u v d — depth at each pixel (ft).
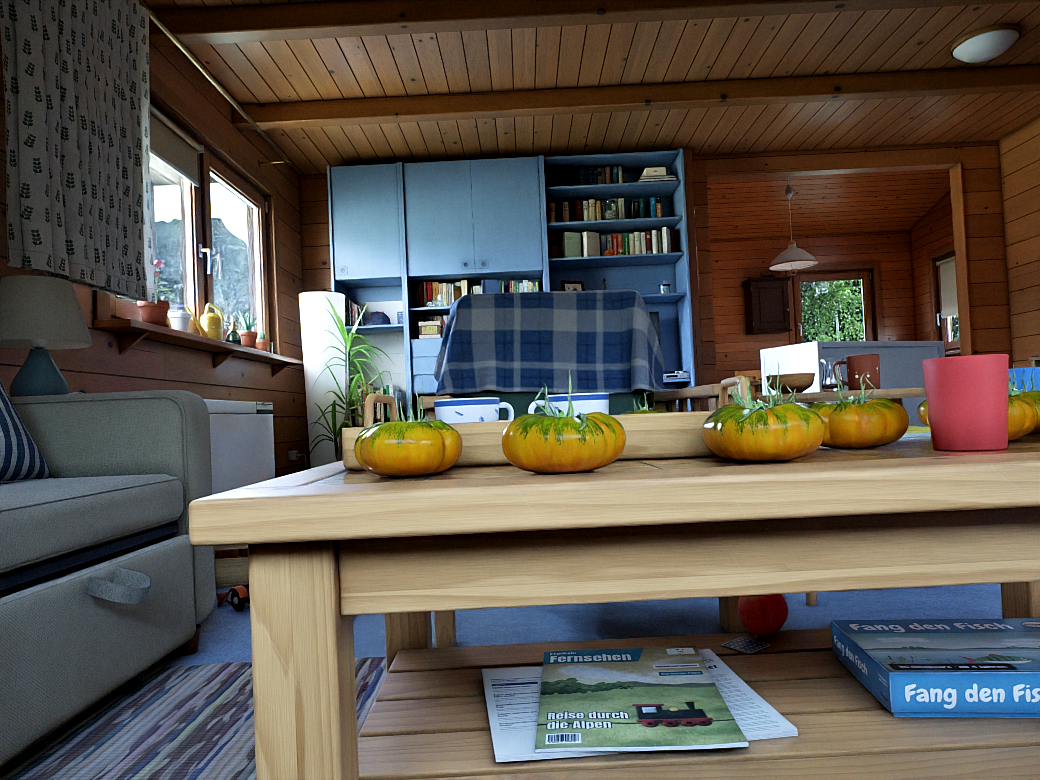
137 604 4.118
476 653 3.325
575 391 6.847
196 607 5.006
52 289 6.415
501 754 2.253
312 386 14.906
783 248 26.971
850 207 25.157
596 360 6.946
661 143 16.323
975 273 17.049
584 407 2.857
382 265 15.959
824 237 26.962
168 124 10.842
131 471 4.923
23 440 4.517
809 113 15.006
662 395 6.374
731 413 1.967
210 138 12.240
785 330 26.042
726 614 5.018
